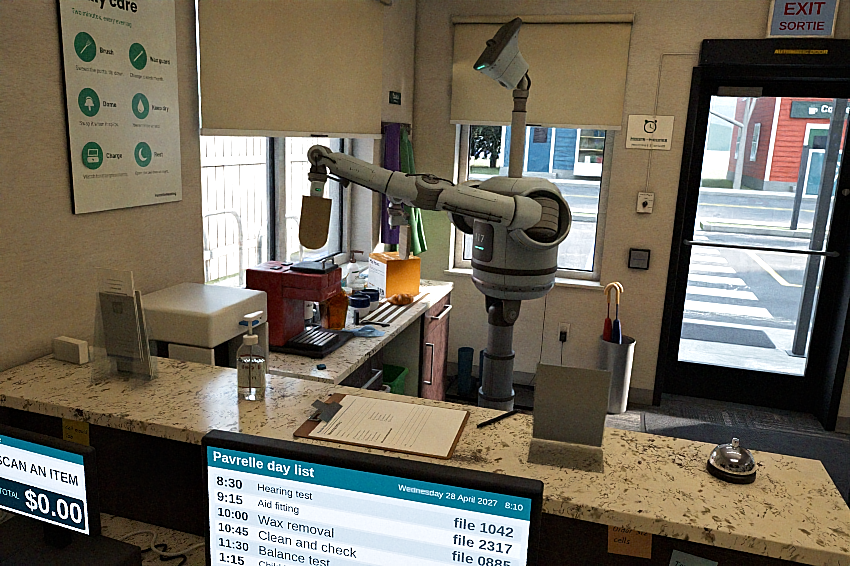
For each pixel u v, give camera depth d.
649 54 3.849
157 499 1.505
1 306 1.547
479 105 4.159
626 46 3.848
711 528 1.040
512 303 2.428
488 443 1.295
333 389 1.533
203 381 1.548
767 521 1.065
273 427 1.325
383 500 0.977
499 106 4.124
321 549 1.021
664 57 3.829
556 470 1.201
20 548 1.281
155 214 2.027
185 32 2.077
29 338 1.630
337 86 3.112
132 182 1.902
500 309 2.450
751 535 1.025
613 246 4.119
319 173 2.115
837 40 3.460
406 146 4.021
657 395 4.208
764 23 3.652
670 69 3.832
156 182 2.000
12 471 1.256
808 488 1.175
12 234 1.556
